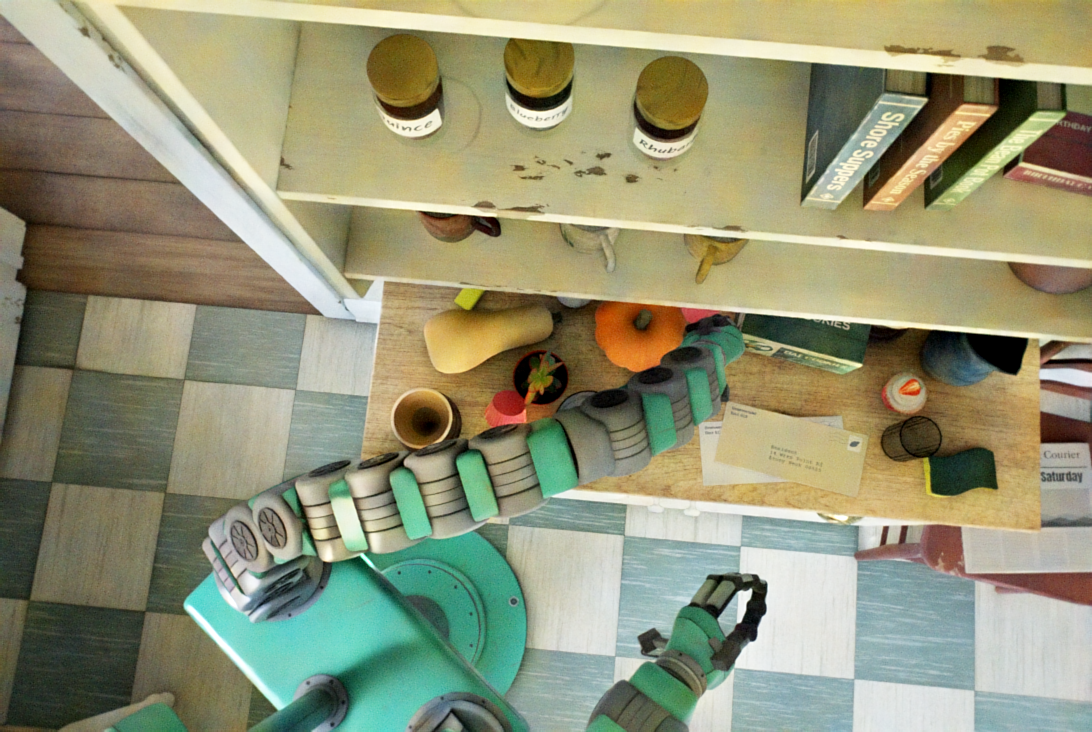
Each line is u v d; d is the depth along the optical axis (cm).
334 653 145.0
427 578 217.7
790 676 226.7
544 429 103.6
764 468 147.4
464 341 142.1
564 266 114.5
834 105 77.8
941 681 226.3
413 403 143.0
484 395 150.2
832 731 224.2
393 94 78.2
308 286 212.3
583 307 152.9
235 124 75.9
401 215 115.9
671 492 147.1
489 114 88.3
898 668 227.0
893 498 146.8
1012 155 73.5
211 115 71.0
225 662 227.8
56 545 233.2
